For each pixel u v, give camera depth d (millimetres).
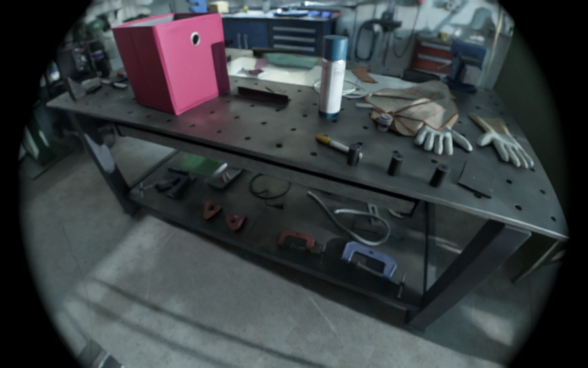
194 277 1259
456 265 756
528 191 531
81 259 1299
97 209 1598
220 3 2835
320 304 1168
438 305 859
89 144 1139
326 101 726
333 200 1410
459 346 1000
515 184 550
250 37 2731
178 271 1281
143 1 2884
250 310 1141
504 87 1267
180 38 677
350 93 939
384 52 2502
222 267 1308
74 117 1033
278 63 1170
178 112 787
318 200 1386
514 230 541
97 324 1039
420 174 571
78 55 1785
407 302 972
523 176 575
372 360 980
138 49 686
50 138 2370
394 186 538
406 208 734
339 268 1091
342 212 1341
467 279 713
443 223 1548
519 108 1172
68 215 1547
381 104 845
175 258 1340
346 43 622
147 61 699
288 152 631
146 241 1418
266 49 1316
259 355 996
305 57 1336
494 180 550
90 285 1186
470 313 1111
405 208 735
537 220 462
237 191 1457
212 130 712
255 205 1373
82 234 1433
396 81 1060
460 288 752
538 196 518
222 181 1501
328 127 732
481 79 2532
